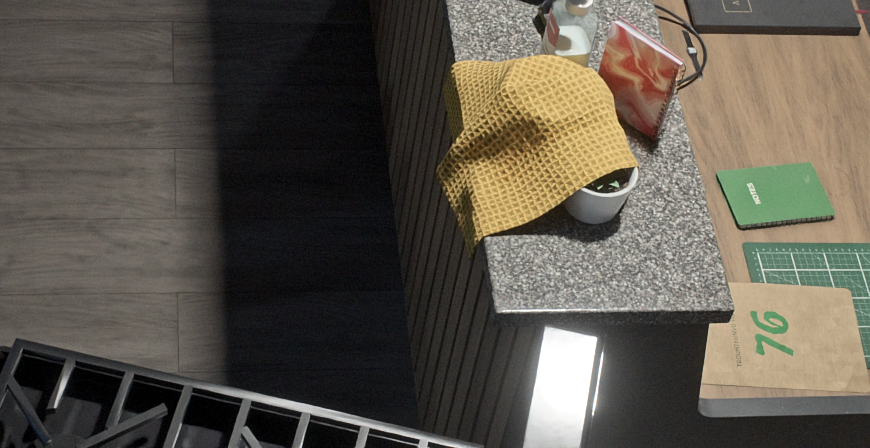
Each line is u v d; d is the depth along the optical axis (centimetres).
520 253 204.1
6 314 314.7
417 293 300.9
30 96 348.6
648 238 208.2
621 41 212.1
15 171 335.9
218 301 322.9
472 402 250.3
